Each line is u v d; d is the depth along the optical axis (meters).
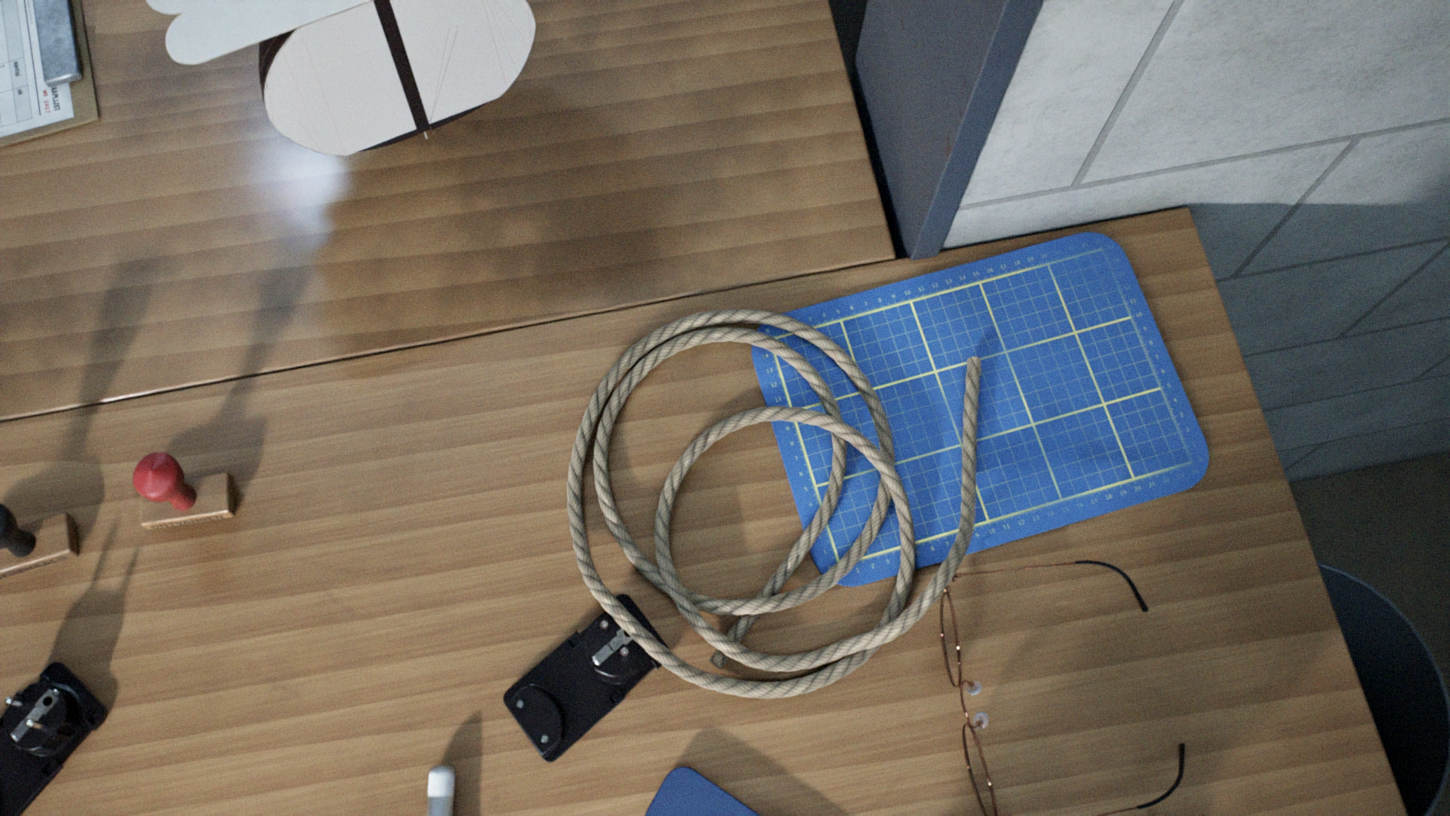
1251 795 0.714
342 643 0.746
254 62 0.890
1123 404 0.795
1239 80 0.713
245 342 0.814
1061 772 0.719
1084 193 0.806
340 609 0.753
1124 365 0.804
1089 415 0.792
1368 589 1.355
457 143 0.866
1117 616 0.750
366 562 0.763
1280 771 0.719
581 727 0.722
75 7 0.903
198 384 0.806
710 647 0.745
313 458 0.786
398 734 0.727
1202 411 0.796
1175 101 0.721
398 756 0.723
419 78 0.775
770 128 0.870
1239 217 0.889
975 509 0.771
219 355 0.811
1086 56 0.659
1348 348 1.230
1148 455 0.783
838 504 0.772
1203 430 0.791
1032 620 0.750
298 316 0.821
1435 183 0.902
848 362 0.796
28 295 0.826
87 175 0.858
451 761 0.722
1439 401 1.502
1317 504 1.760
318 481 0.781
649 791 0.716
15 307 0.823
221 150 0.865
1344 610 1.411
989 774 0.719
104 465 0.785
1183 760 0.704
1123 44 0.655
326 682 0.738
